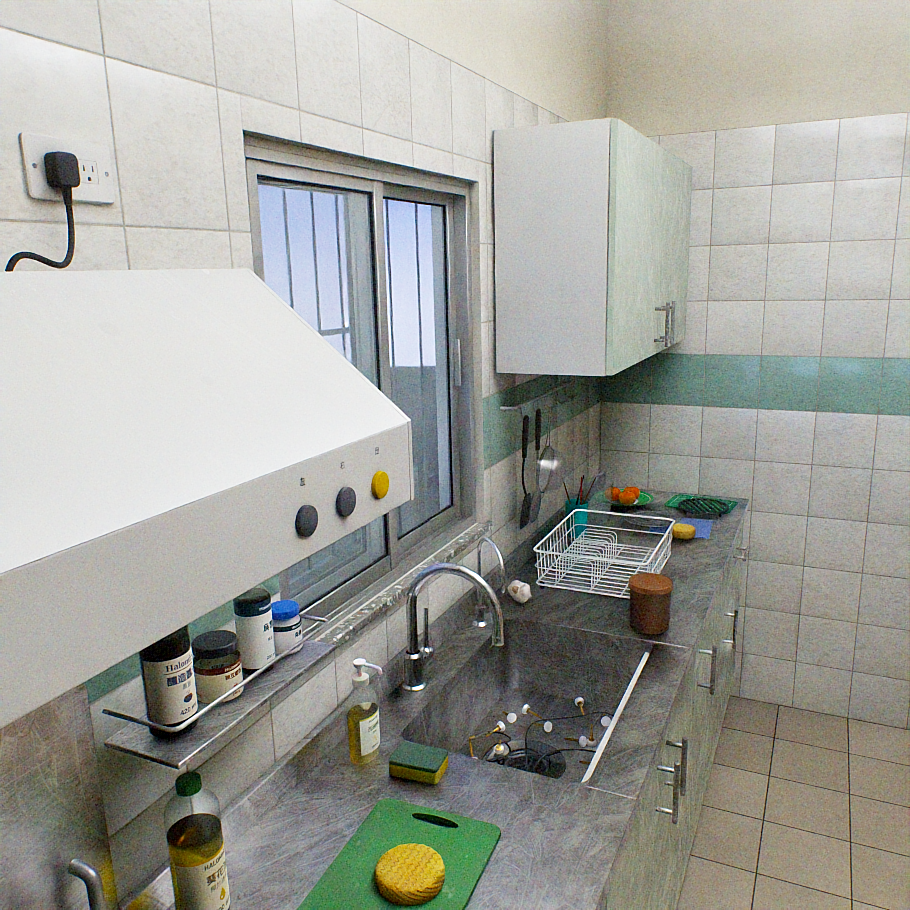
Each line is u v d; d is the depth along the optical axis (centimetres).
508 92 212.0
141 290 58.3
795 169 275.8
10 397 42.7
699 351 302.8
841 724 305.1
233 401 54.6
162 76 105.4
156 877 112.2
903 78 257.1
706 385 304.5
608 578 231.4
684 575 232.1
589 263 199.4
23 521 37.3
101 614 39.7
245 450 51.3
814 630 307.4
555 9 239.9
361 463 61.1
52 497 39.3
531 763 184.6
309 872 120.6
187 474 46.3
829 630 305.0
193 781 105.0
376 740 147.6
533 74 227.5
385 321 168.7
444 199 195.9
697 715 216.1
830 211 274.1
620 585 226.1
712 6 275.7
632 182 206.9
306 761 143.8
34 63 88.8
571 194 197.5
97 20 95.8
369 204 161.4
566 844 125.0
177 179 109.1
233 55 117.2
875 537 290.8
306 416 58.6
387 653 174.7
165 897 113.7
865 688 304.0
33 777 93.1
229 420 52.7
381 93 154.8
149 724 99.2
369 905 112.7
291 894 116.4
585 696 203.0
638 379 315.1
